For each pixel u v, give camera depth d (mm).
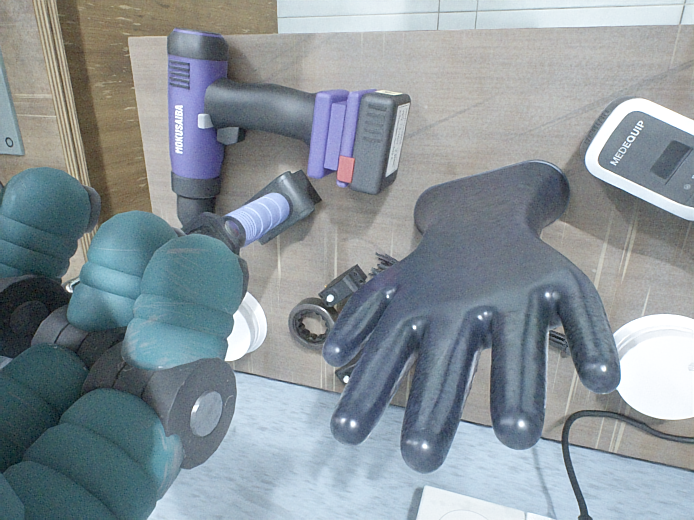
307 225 555
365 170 439
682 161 368
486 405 560
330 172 484
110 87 755
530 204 376
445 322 236
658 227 438
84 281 75
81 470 50
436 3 1156
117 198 798
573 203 454
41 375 67
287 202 496
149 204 872
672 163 370
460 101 456
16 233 75
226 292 65
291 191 502
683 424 492
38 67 577
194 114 492
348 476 514
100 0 717
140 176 842
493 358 202
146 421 56
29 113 606
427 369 203
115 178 789
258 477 513
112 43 748
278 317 615
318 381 630
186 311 62
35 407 64
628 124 369
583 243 463
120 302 74
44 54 570
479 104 451
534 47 421
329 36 474
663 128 363
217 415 65
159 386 59
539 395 174
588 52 409
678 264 443
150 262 66
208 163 521
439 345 217
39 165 631
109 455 52
